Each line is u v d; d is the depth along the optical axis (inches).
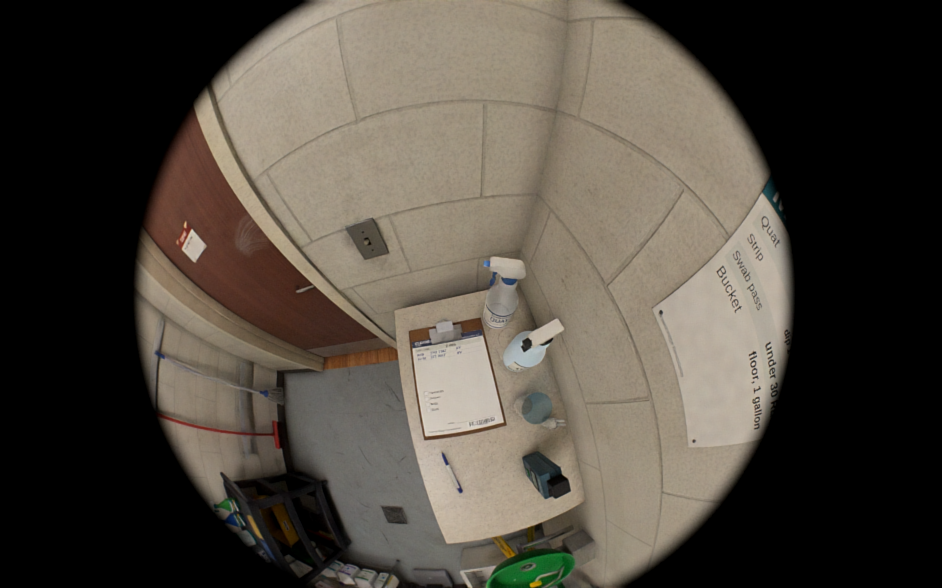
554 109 7.92
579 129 7.24
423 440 15.60
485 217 16.44
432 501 11.64
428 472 13.65
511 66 5.25
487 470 13.74
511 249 21.40
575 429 14.38
